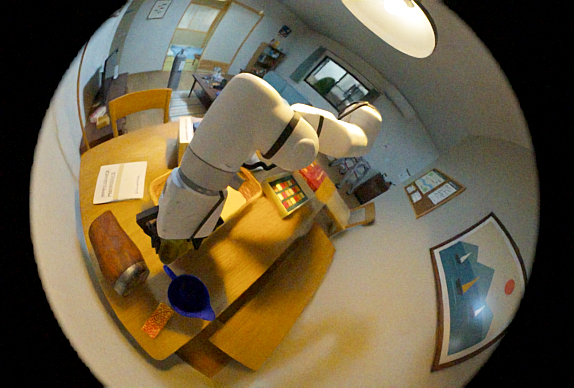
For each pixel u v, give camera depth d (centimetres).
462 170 53.9
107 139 39.0
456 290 19.6
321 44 215.5
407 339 22.9
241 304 92.0
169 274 22.2
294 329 69.0
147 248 27.0
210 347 59.3
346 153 27.0
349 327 48.6
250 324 55.6
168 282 27.1
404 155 248.4
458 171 58.7
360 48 149.6
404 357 17.0
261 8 101.2
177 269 30.5
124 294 13.1
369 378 17.8
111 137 41.5
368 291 62.4
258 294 67.1
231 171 15.6
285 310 70.2
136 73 86.5
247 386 32.1
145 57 73.2
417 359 12.3
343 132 24.6
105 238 13.1
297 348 52.2
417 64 65.7
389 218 109.6
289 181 77.1
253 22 137.2
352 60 206.5
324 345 46.2
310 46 232.1
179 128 36.2
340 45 195.0
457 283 21.1
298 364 40.8
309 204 79.6
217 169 14.0
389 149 266.2
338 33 143.5
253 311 60.5
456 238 34.5
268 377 37.1
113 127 29.9
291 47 256.0
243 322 54.4
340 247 135.3
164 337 17.6
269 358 51.7
